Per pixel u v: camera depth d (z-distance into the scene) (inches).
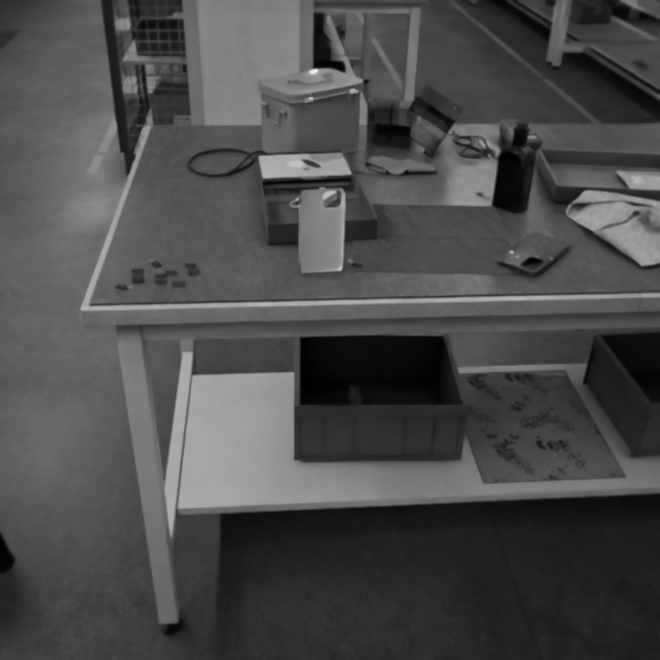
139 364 51.19
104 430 88.31
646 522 78.25
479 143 73.92
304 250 50.30
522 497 69.97
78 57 233.23
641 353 81.87
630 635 67.01
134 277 49.67
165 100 152.25
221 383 82.49
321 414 69.26
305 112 65.75
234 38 121.57
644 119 193.59
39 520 76.59
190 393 81.01
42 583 70.20
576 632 67.14
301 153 66.44
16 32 259.14
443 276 51.19
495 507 79.52
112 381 96.22
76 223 134.68
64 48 242.42
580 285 50.58
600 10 254.69
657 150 73.40
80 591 69.55
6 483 80.81
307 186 61.74
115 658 64.00
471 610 68.80
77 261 122.81
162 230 56.12
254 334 50.93
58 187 148.06
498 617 68.25
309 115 66.15
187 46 121.48
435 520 77.80
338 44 222.93
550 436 76.32
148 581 70.65
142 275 50.35
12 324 106.75
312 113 66.26
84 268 120.90
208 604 68.69
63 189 147.29
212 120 128.19
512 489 69.99
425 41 262.86
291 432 75.97
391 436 71.06
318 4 143.47
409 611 68.56
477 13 307.81
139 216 58.08
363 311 48.61
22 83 207.98
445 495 69.15
